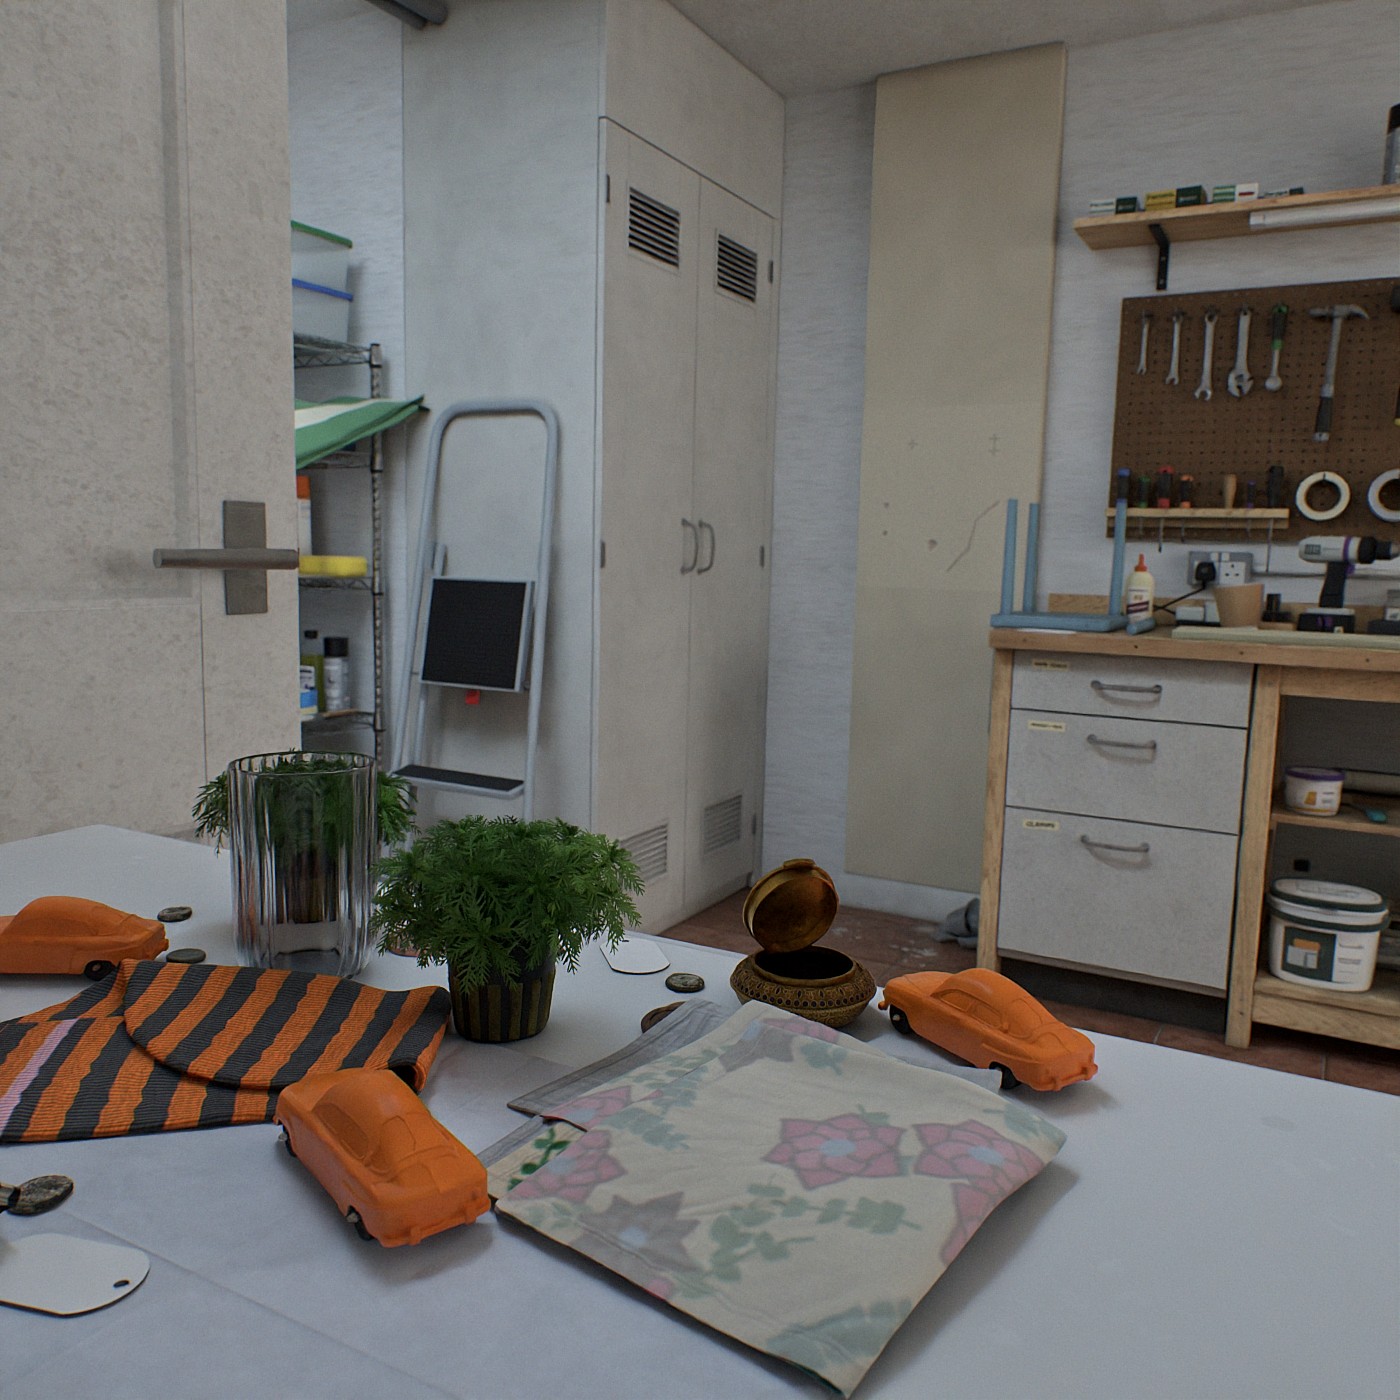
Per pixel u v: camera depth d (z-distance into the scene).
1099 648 2.534
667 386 2.945
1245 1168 0.394
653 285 2.849
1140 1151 0.404
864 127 3.294
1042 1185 0.380
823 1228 0.331
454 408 2.871
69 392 0.896
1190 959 2.561
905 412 3.259
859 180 3.316
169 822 0.998
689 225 2.975
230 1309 0.309
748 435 3.361
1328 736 2.889
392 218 2.934
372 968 0.559
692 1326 0.307
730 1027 0.468
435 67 2.826
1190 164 2.908
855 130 3.307
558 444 2.765
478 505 2.897
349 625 3.146
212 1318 0.305
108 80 0.901
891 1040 0.490
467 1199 0.341
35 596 0.890
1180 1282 0.331
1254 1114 0.433
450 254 2.861
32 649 0.885
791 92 3.345
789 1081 0.422
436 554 2.924
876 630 3.364
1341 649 2.314
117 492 0.936
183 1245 0.337
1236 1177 0.388
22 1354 0.290
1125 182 2.983
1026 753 2.688
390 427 3.006
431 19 2.777
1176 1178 0.387
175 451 0.984
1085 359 3.073
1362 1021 2.421
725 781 3.415
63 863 0.723
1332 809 2.547
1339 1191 0.381
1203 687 2.492
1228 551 2.955
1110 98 2.980
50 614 0.894
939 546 3.251
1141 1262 0.340
